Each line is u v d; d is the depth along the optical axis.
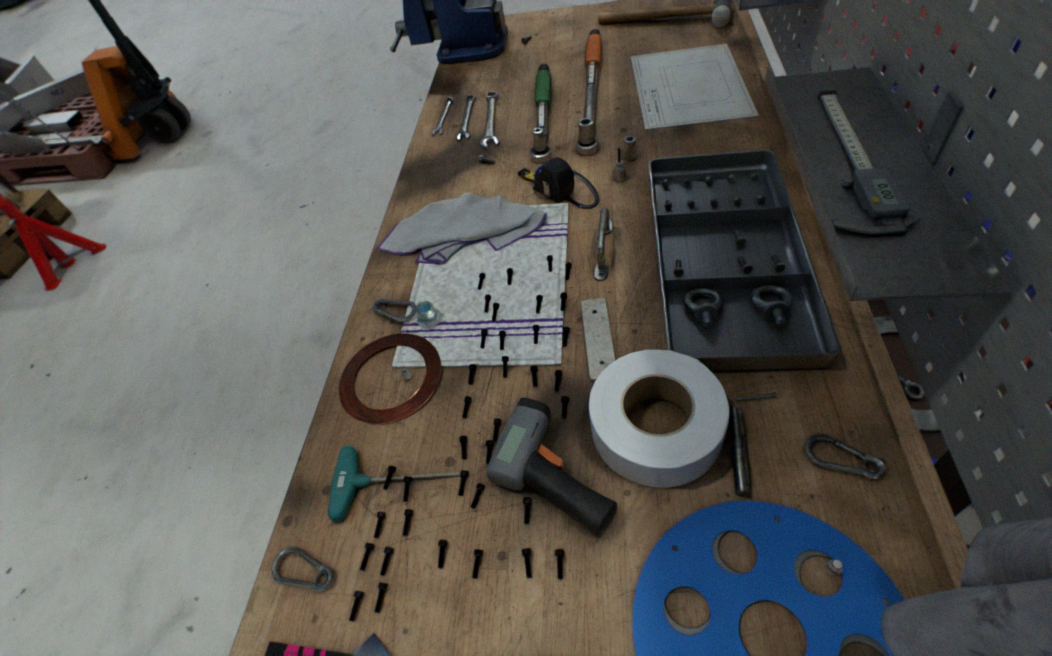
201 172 2.914
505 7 3.676
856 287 0.445
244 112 3.275
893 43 0.609
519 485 0.631
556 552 0.595
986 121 0.463
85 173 3.003
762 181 0.925
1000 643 0.313
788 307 0.729
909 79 0.579
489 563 0.606
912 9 0.569
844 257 0.464
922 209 0.504
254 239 2.480
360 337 0.843
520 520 0.631
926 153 0.548
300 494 0.692
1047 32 0.396
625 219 0.922
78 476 1.813
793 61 0.938
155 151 3.134
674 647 0.527
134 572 1.577
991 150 0.459
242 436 1.818
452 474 0.674
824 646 0.511
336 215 2.503
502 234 0.934
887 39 0.622
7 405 2.061
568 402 0.719
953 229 0.484
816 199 0.523
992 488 0.471
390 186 2.583
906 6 0.581
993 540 0.335
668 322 0.769
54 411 2.008
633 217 0.922
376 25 3.804
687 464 0.590
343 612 0.597
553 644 0.549
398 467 0.696
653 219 0.897
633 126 1.087
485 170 1.068
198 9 4.561
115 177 3.015
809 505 0.595
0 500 1.799
